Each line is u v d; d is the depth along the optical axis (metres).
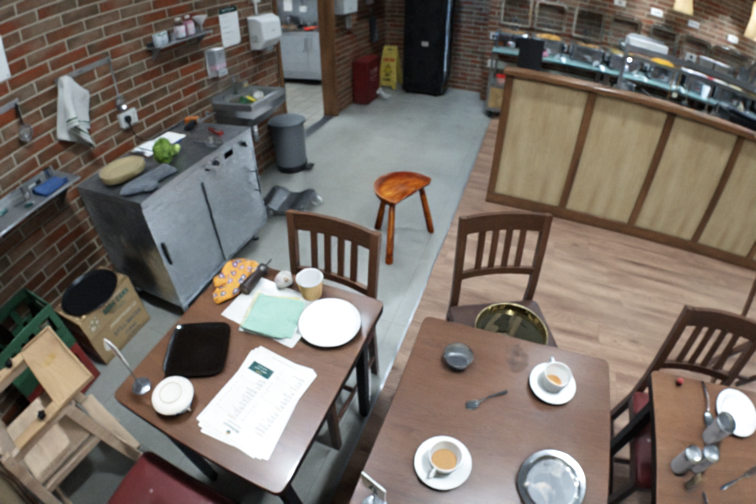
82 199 1.866
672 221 2.637
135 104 2.070
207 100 2.649
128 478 1.079
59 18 1.407
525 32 4.343
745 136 1.986
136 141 2.160
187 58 2.341
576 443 0.919
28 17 1.241
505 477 0.865
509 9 4.353
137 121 2.127
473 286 2.443
